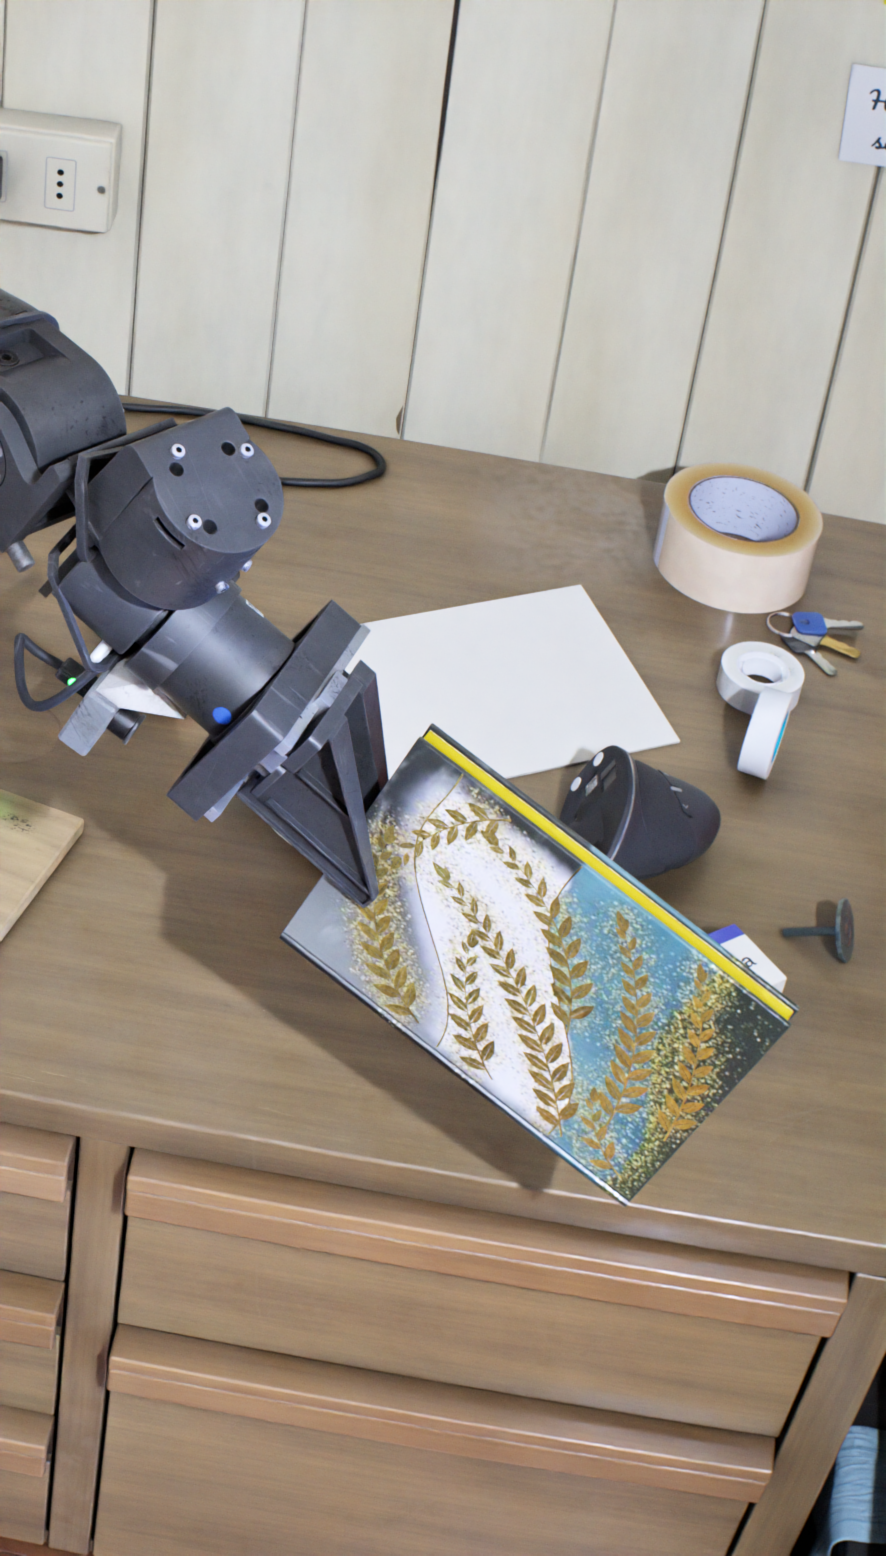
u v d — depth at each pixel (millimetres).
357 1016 1468
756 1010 1131
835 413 1866
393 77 1783
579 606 1734
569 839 1159
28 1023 1458
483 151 1803
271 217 1877
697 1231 1368
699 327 1849
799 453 1894
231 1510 1634
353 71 1788
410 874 1197
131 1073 1431
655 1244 1384
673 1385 1460
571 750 1644
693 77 1726
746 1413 1463
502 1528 1585
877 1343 1394
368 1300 1469
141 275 1933
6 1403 1611
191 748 1639
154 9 1796
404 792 1178
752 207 1777
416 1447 1515
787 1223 1357
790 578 1754
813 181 1752
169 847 1570
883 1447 1570
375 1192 1409
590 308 1862
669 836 1522
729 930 1478
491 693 1673
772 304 1822
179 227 1900
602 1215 1376
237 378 1971
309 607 1752
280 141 1836
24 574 1770
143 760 1629
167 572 1114
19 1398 1605
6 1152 1426
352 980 1241
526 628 1716
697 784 1627
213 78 1816
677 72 1727
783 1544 1531
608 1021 1175
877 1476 1555
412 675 1679
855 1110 1419
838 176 1745
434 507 1846
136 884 1545
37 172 1857
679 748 1653
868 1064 1446
